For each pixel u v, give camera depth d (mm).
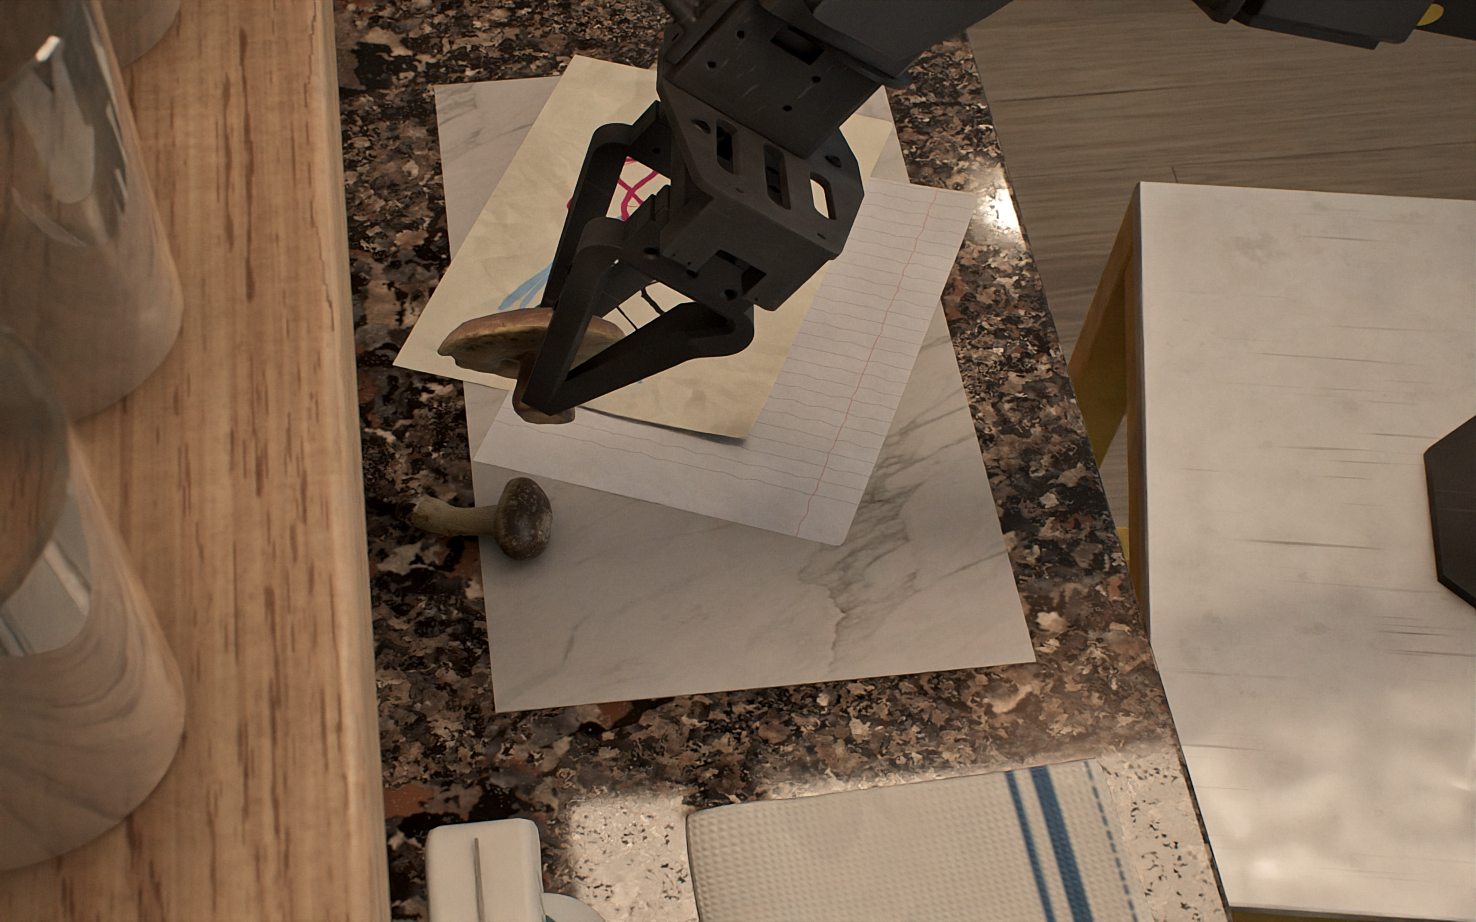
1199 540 967
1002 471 781
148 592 326
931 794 702
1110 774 712
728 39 504
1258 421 1005
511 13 915
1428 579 956
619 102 883
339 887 299
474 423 791
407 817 701
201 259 364
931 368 806
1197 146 2013
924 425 791
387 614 745
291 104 384
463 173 861
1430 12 526
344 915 297
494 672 731
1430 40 2095
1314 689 924
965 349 813
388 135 875
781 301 487
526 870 444
